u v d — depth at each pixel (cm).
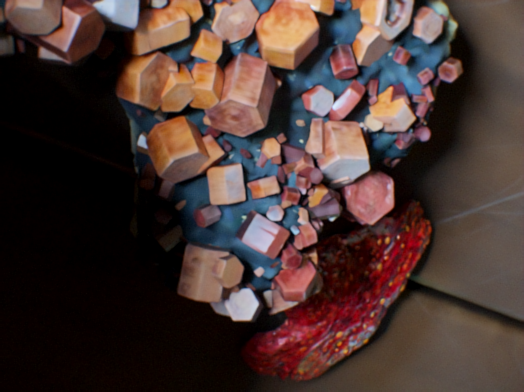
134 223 21.9
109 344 24.5
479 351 29.7
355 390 28.4
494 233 27.9
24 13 17.0
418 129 22.6
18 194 21.9
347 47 21.2
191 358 25.6
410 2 21.5
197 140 20.0
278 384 27.2
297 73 21.1
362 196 22.3
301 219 21.0
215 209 20.5
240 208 20.7
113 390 25.1
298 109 21.4
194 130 20.1
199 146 19.9
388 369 28.6
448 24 22.8
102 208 22.8
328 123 21.6
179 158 19.8
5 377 23.7
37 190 22.0
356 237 25.5
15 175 21.7
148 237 21.7
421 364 29.0
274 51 20.0
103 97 21.7
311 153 21.3
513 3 24.9
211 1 19.5
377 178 22.4
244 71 19.9
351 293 25.6
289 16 20.1
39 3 17.0
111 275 23.7
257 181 20.5
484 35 25.0
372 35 21.2
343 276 25.5
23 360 23.7
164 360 25.3
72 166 22.4
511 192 27.5
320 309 25.3
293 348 25.6
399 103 21.9
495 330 29.7
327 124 21.6
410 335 28.3
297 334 25.4
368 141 22.2
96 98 21.7
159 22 18.8
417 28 21.9
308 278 21.2
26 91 21.0
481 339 29.5
